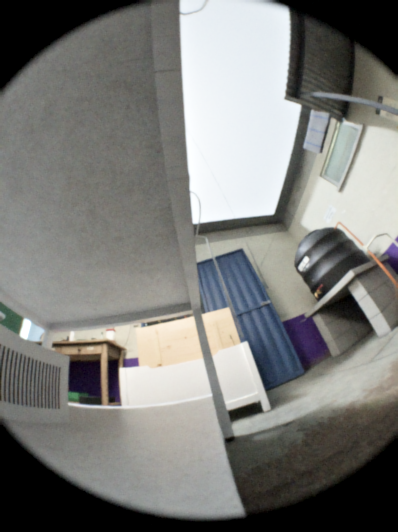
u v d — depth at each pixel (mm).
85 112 219
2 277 420
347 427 206
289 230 3326
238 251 2637
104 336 1817
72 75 144
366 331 1391
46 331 740
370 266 1147
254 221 3377
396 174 989
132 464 67
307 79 944
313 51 656
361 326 1448
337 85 978
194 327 1497
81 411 332
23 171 239
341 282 1239
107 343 1364
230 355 1001
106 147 293
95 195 367
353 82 882
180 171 343
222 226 3286
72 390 1263
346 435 175
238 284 2259
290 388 1038
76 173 309
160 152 340
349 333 1417
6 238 330
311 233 1897
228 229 3374
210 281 2387
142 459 80
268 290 2349
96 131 259
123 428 191
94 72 161
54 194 321
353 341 1343
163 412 355
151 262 607
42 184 288
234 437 462
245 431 510
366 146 1241
